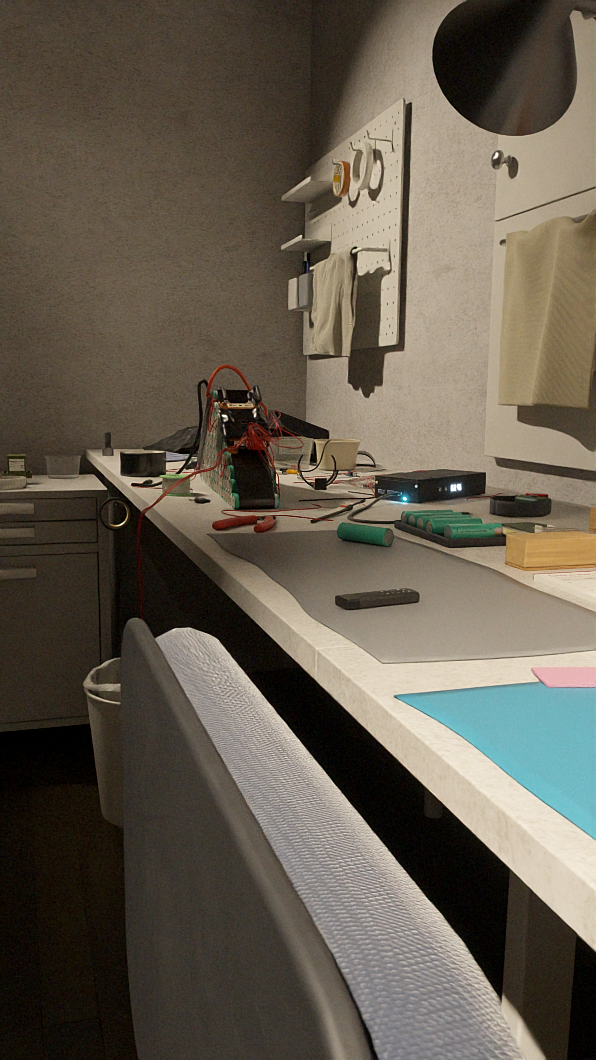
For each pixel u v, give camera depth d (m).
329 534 1.121
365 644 0.633
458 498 1.540
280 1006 0.177
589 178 1.394
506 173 1.627
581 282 1.369
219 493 1.515
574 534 0.943
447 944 0.181
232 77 2.641
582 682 0.547
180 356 2.727
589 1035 1.286
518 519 1.290
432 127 1.950
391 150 2.108
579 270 1.370
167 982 0.330
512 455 1.645
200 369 2.751
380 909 0.189
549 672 0.566
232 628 2.917
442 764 0.443
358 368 2.424
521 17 0.725
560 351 1.405
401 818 1.945
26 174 2.517
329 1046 0.150
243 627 2.928
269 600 0.770
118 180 2.593
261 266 2.757
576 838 0.362
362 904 0.191
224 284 2.732
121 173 2.592
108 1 2.508
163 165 2.623
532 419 1.576
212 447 1.597
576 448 1.455
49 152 2.526
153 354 2.702
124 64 2.547
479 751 0.450
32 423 2.630
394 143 2.096
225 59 2.627
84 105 2.533
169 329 2.704
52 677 2.192
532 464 1.621
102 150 2.567
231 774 0.266
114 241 2.617
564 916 0.345
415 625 0.686
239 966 0.211
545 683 0.547
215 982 0.241
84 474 2.698
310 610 0.729
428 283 1.998
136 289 2.657
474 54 0.762
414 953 0.175
